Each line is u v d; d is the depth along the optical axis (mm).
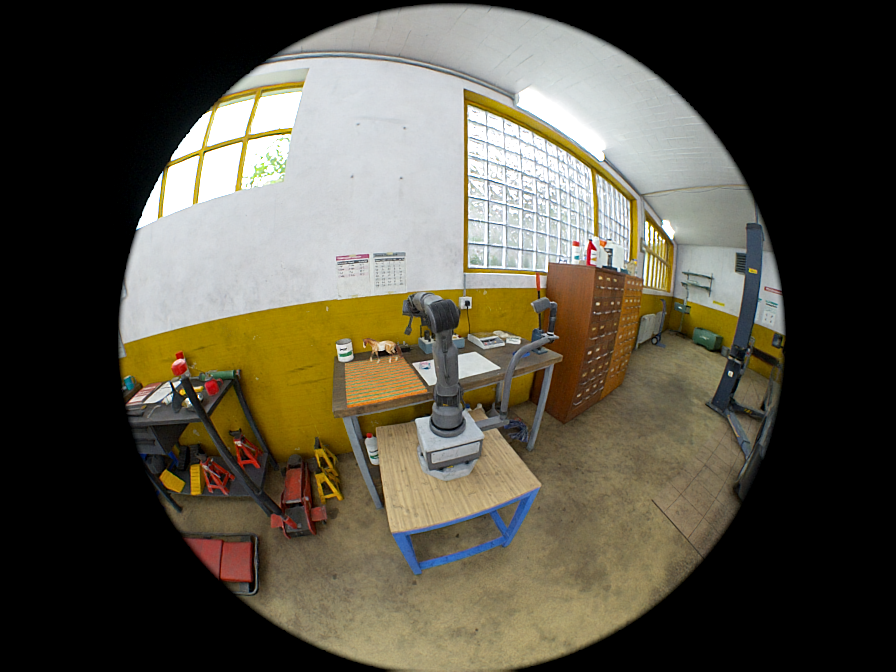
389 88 859
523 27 405
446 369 575
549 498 1178
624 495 1032
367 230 1206
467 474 736
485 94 1127
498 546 892
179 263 626
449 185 1326
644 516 810
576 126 1476
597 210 2313
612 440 1600
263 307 1035
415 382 1048
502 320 1870
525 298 1919
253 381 1099
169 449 468
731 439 986
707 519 504
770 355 1539
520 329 1997
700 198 1649
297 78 583
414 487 679
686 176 1382
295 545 719
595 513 975
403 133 1057
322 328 1257
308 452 1412
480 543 921
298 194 931
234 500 812
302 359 1242
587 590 508
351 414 839
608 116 1109
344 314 1300
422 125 1080
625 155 1679
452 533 992
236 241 827
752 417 1042
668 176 1639
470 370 1183
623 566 558
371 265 1287
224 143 573
